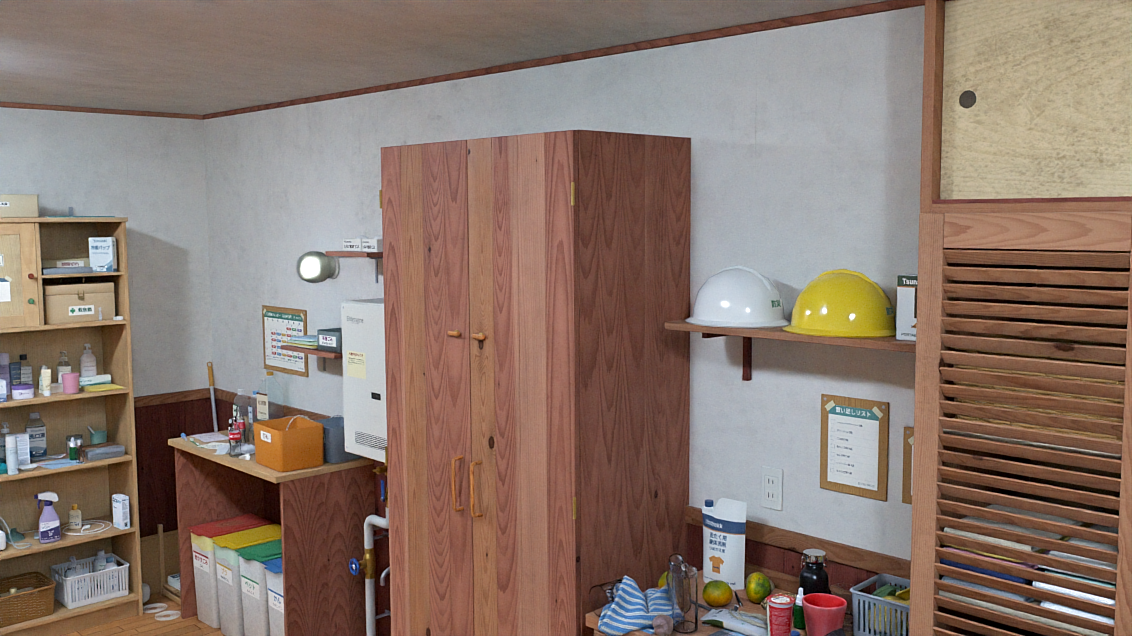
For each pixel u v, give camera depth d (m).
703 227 3.072
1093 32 1.796
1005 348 1.898
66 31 2.946
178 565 5.293
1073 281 1.805
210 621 4.792
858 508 2.763
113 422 5.001
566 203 2.782
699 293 2.828
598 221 2.832
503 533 3.067
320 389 4.699
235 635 4.610
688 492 3.177
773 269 2.905
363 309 3.937
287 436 4.153
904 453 2.650
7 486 4.781
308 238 4.685
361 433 4.002
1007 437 1.910
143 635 4.705
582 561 2.870
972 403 2.018
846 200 2.727
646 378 3.009
